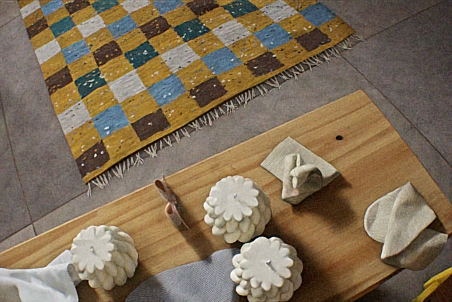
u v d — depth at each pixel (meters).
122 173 1.246
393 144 0.577
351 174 0.559
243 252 0.429
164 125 1.316
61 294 0.496
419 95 1.286
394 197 0.530
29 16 1.776
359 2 1.562
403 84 1.317
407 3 1.544
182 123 1.313
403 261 0.482
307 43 1.445
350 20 1.506
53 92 1.461
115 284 0.511
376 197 0.537
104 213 0.568
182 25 1.568
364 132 0.593
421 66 1.353
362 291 0.474
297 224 0.530
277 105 1.319
